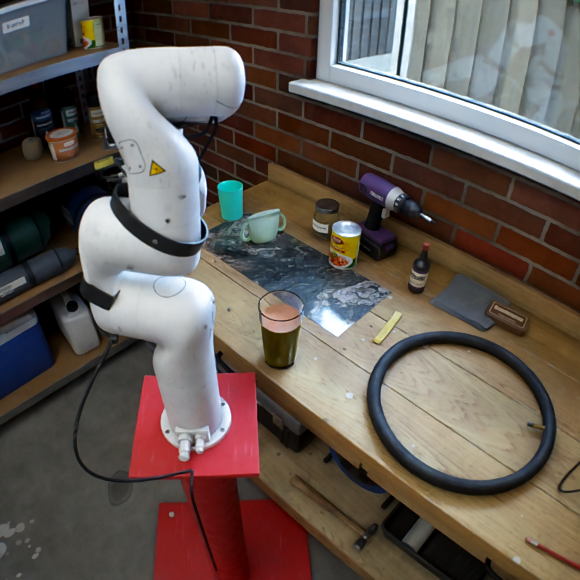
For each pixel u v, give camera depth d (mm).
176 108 515
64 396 1932
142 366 2082
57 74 1268
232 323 1054
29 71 1199
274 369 956
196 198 542
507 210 1047
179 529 1514
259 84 1424
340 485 1426
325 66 1245
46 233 1712
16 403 1745
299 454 1510
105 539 1474
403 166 1202
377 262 1242
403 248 1296
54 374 1872
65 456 1712
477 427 853
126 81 459
